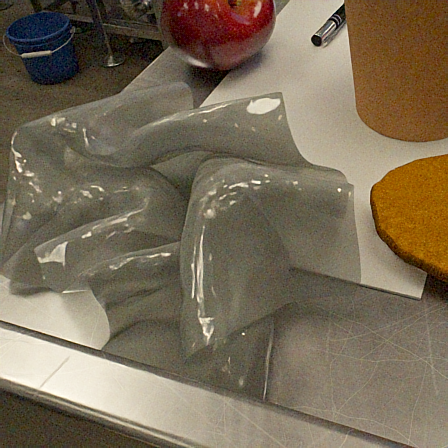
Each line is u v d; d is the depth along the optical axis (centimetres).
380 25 31.8
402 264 29.1
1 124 182.8
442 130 36.0
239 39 39.7
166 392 17.1
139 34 197.3
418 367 25.1
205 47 39.4
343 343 26.1
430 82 33.4
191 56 40.4
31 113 186.9
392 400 24.1
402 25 31.2
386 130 36.5
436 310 27.3
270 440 16.0
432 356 25.5
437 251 27.7
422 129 35.7
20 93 195.7
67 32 194.8
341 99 40.0
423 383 24.6
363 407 23.9
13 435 19.6
